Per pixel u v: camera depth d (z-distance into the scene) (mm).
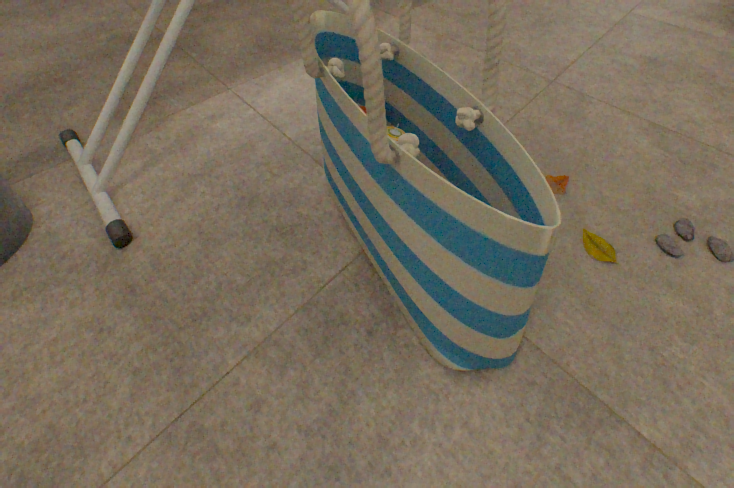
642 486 410
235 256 622
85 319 544
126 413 459
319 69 478
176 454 430
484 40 1224
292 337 526
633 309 558
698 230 665
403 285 483
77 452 431
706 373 494
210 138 848
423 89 521
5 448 433
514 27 1301
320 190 732
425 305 448
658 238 643
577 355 510
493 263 334
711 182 753
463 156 495
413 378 488
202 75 1052
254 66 1091
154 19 737
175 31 678
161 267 606
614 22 1337
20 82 1021
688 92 999
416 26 1303
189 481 412
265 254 625
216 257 620
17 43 1193
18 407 463
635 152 819
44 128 872
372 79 302
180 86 1009
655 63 1116
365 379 487
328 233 657
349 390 478
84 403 467
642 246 640
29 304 560
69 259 617
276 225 669
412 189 369
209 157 801
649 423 453
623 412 462
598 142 844
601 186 742
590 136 860
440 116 510
